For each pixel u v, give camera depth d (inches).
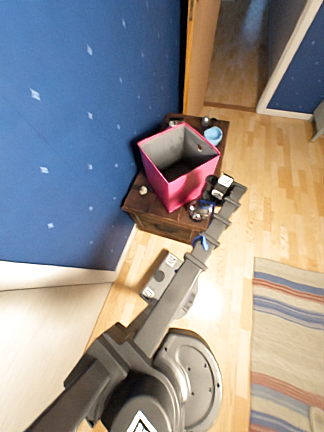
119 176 32.65
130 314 40.31
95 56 19.52
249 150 65.58
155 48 34.01
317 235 47.71
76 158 20.59
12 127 13.22
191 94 55.24
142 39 28.43
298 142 66.52
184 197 29.83
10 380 19.31
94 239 29.43
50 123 16.20
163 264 39.84
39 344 22.53
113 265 41.13
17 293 17.38
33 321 20.48
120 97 26.41
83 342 35.63
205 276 43.72
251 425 30.56
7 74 12.10
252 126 72.65
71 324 29.16
